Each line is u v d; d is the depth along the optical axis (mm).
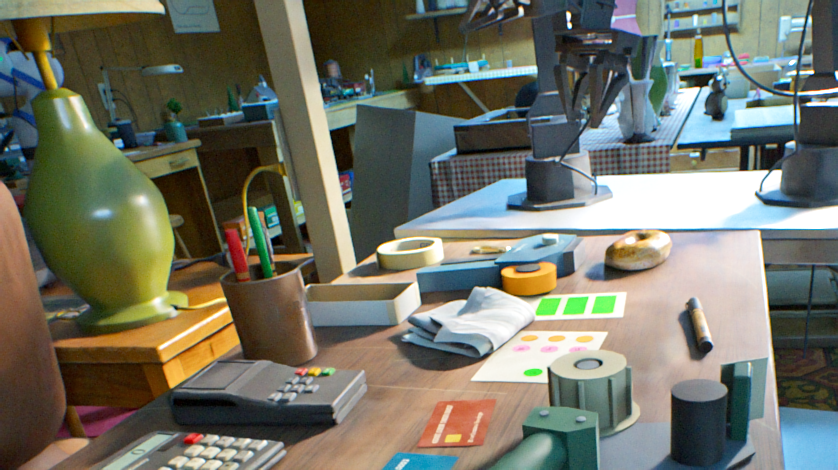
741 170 4904
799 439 1520
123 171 982
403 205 2928
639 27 4638
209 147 3654
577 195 1415
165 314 1058
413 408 663
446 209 1500
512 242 1170
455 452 583
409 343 812
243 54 4673
